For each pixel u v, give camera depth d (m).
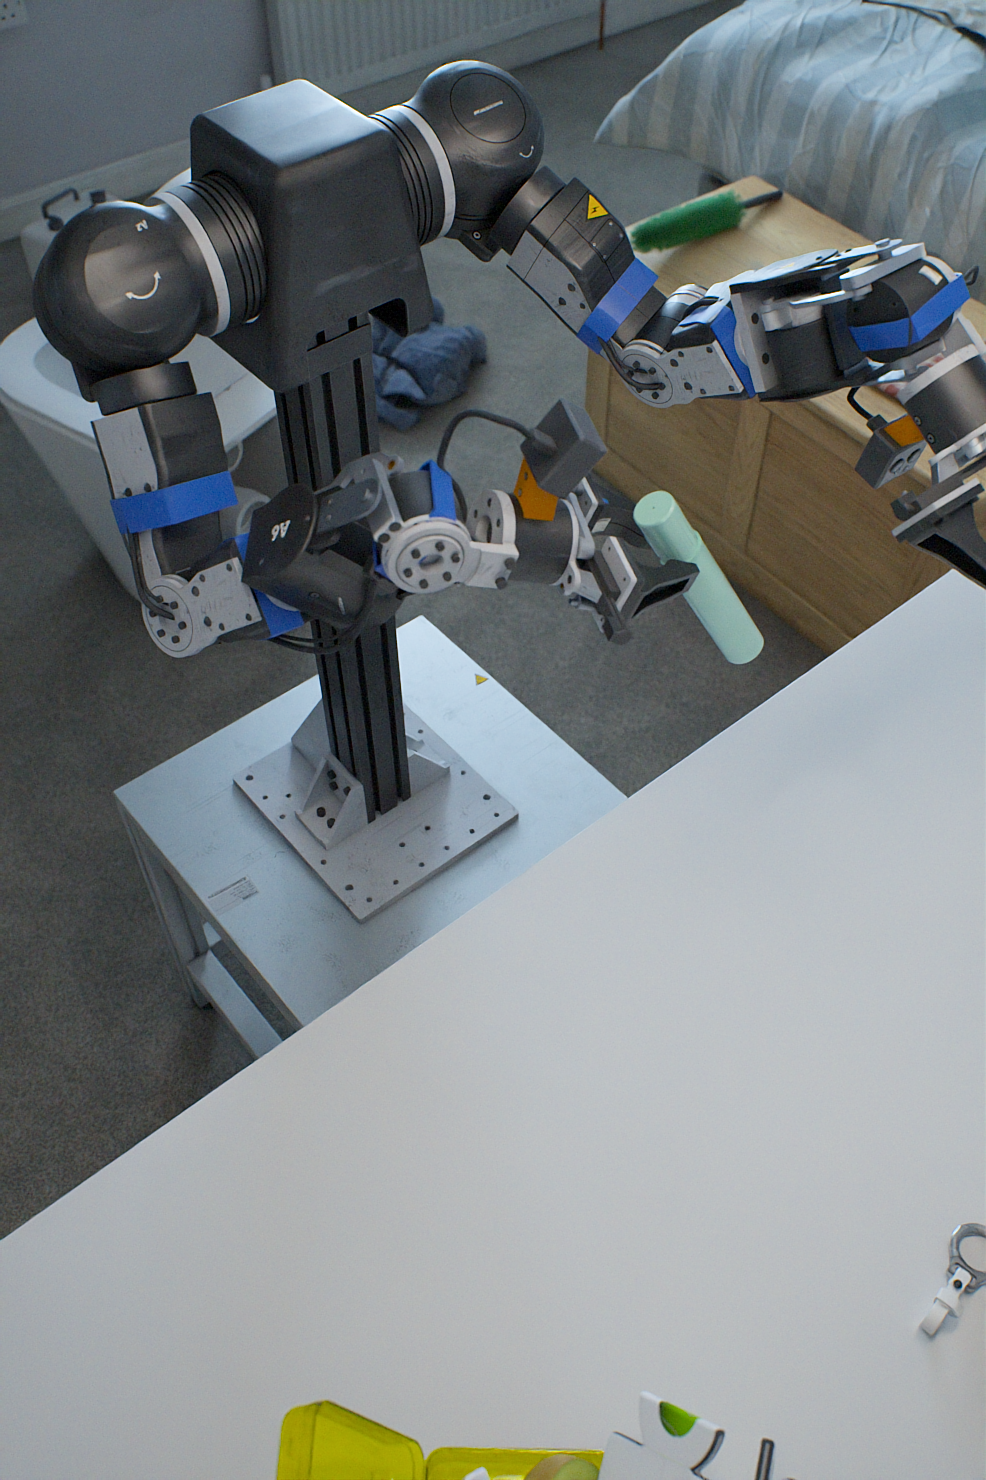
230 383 2.191
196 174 0.945
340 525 0.809
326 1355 0.854
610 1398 0.837
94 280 0.853
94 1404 0.835
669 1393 0.838
